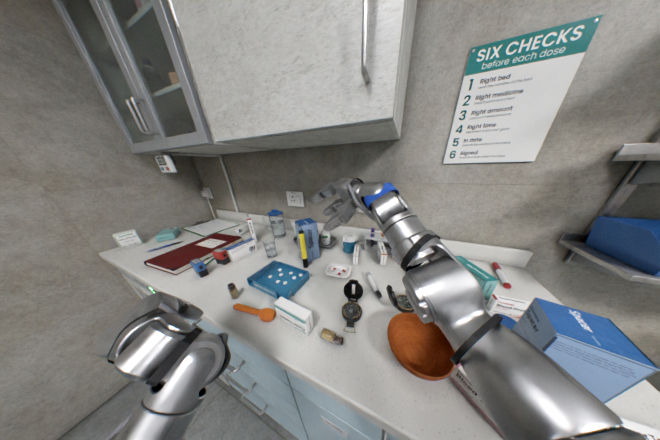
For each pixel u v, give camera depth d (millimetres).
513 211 527
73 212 735
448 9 416
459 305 155
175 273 583
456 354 138
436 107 501
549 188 473
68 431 803
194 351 186
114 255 732
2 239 610
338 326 380
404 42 299
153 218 977
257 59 364
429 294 162
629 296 497
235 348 501
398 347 321
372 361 311
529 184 487
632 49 341
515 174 490
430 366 290
